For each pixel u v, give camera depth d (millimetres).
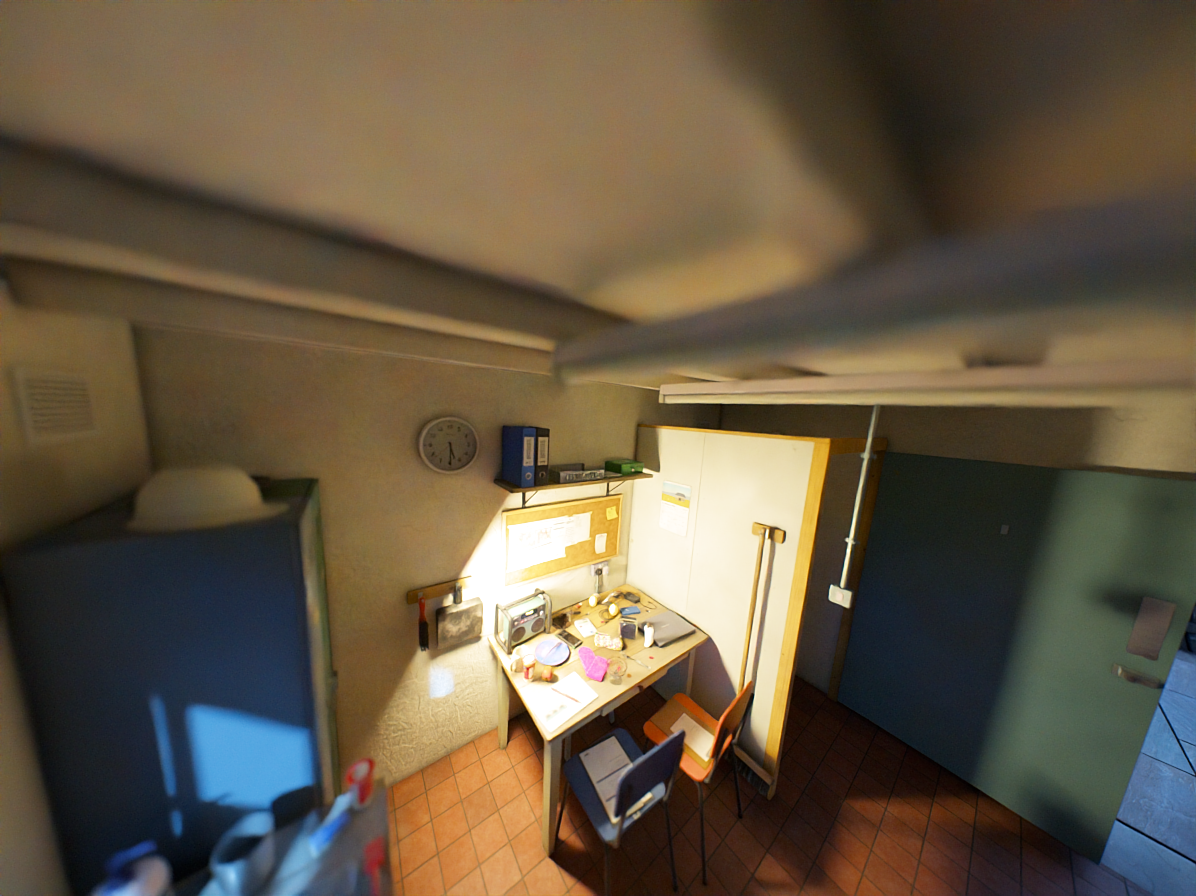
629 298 736
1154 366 644
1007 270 254
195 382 1150
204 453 1189
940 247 282
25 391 686
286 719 923
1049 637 1653
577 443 2192
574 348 744
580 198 402
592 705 1521
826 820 1735
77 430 809
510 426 1767
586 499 2301
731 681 1969
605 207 417
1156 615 1423
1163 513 1402
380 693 1682
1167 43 215
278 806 943
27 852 648
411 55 247
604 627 2083
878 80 248
